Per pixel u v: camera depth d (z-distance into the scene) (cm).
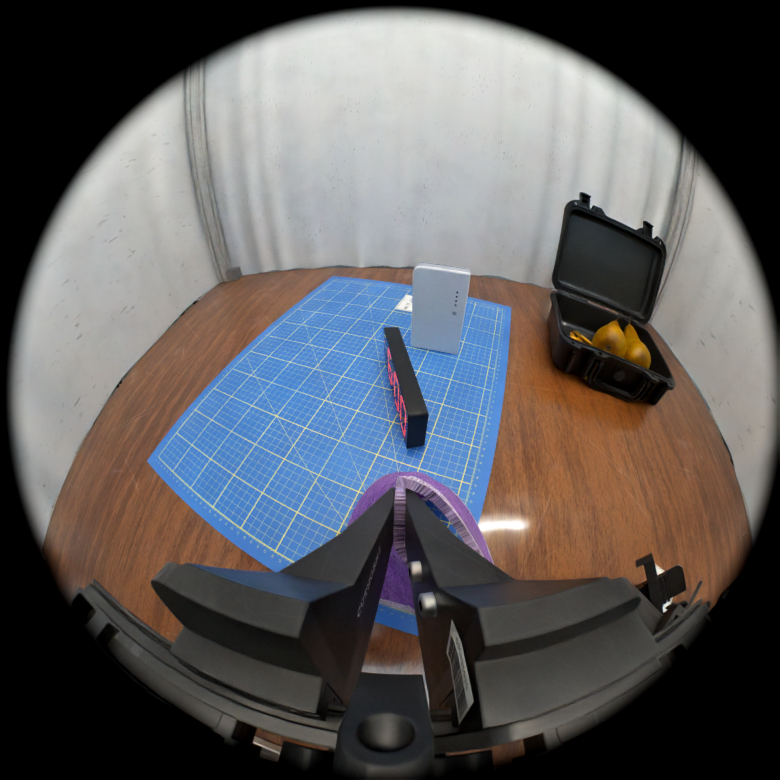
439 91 31.3
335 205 58.2
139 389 38.9
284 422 33.8
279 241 65.2
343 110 36.9
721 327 27.8
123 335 39.8
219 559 21.2
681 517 20.2
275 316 52.9
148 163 27.0
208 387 38.4
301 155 46.0
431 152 44.5
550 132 32.8
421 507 8.2
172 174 36.5
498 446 31.4
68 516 17.4
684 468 25.4
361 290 58.8
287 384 38.5
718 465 23.5
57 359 21.0
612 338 35.3
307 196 55.0
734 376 24.6
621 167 32.4
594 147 31.4
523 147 38.8
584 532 22.8
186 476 27.3
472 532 12.4
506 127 35.8
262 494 26.8
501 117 33.8
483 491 27.3
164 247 46.4
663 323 52.0
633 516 22.7
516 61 19.6
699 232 27.0
